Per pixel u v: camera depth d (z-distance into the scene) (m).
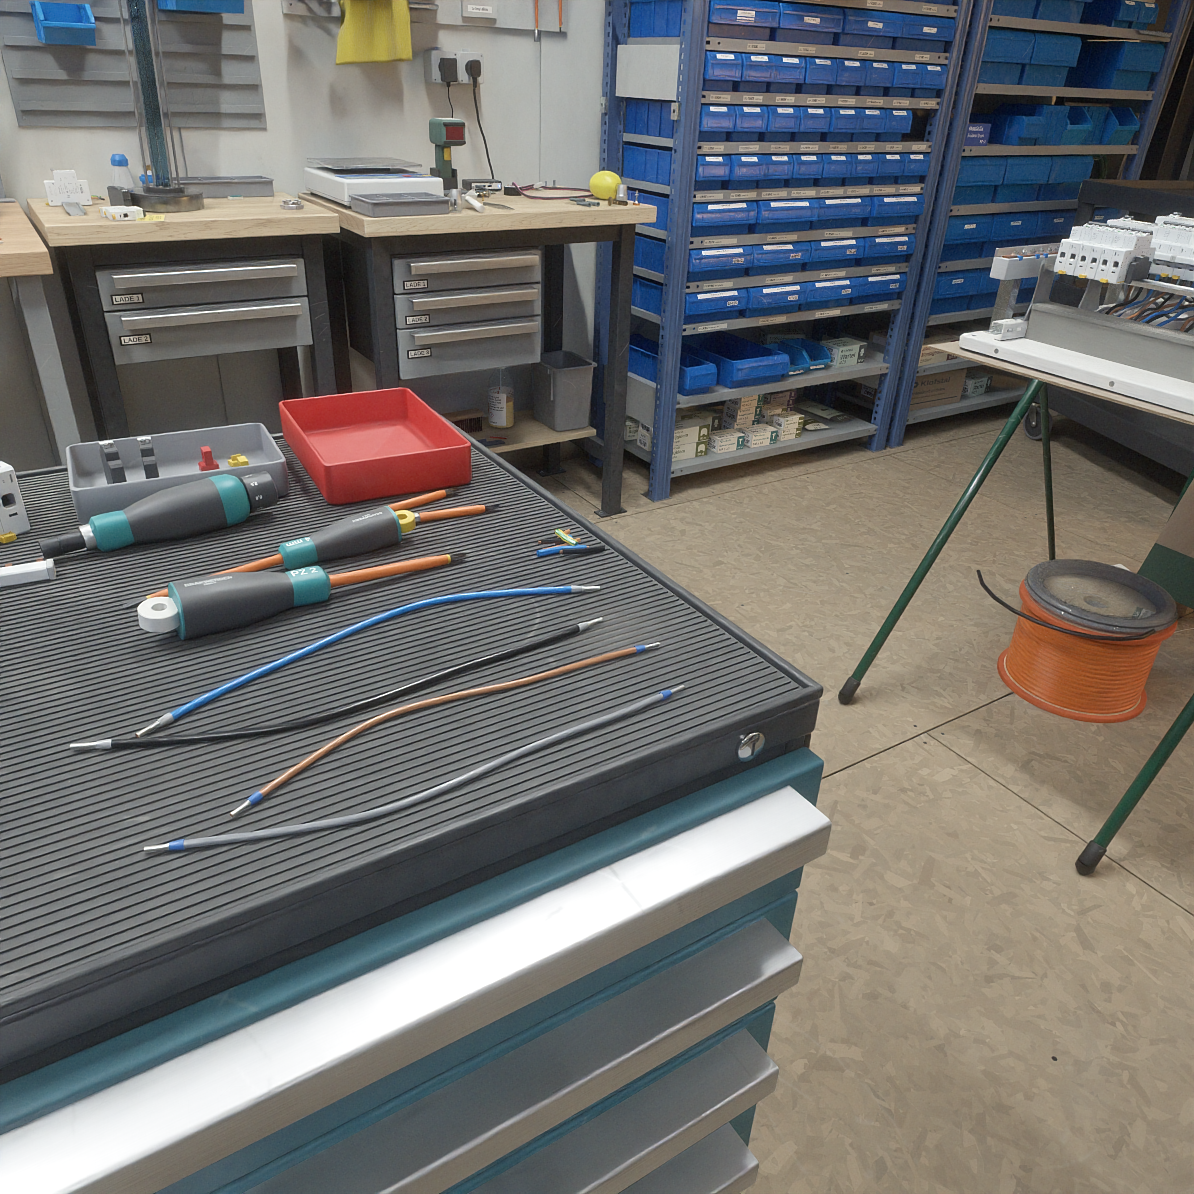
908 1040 1.338
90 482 0.735
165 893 0.382
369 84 2.437
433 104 2.543
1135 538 2.885
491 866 0.445
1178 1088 1.289
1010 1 2.923
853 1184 1.160
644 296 2.903
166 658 0.530
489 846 0.432
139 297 2.000
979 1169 1.182
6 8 1.983
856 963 1.452
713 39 2.413
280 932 0.386
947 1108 1.251
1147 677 2.057
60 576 0.608
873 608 2.439
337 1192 0.422
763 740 0.508
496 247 2.319
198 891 0.383
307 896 0.386
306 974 0.392
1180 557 2.373
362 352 2.518
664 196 2.964
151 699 0.496
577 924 0.428
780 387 3.081
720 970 0.534
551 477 3.146
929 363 3.477
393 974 0.400
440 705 0.502
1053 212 3.458
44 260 1.603
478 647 0.554
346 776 0.448
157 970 0.361
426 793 0.434
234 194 2.291
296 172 2.434
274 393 2.651
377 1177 0.428
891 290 3.152
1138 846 1.701
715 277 2.756
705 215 2.625
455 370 2.384
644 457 3.094
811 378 3.140
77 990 0.346
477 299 2.296
